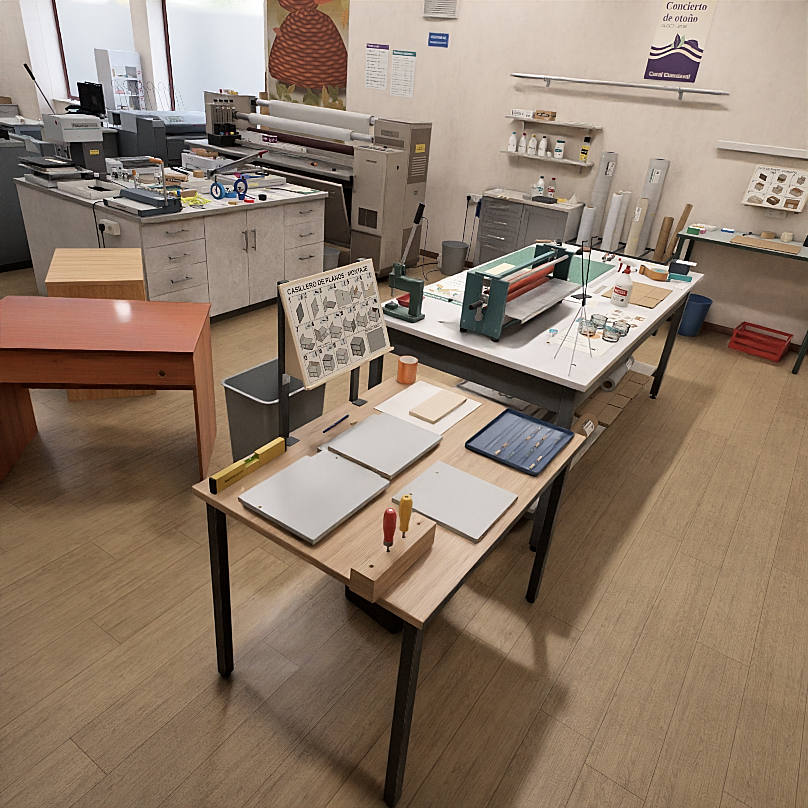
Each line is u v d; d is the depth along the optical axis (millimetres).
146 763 1915
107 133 7436
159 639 2306
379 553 1534
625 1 5361
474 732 2090
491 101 6277
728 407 4445
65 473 3121
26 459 3196
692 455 3811
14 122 7746
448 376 4495
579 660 2386
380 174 5647
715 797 1981
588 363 2619
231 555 2714
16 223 5501
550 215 5897
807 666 2469
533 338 2817
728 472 3676
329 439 2105
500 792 1928
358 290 2073
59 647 2244
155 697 2104
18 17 9629
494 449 2136
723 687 2343
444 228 7063
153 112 7598
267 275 5211
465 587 2666
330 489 1808
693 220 5633
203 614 2422
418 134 5837
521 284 2929
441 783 1935
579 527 3096
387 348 2198
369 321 2120
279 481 1820
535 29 5826
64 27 9910
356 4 6736
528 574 2770
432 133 6749
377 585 1473
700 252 5690
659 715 2213
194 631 2349
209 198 4801
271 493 1768
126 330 2868
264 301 5368
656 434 4004
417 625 1461
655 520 3203
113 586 2508
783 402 4597
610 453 3746
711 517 3270
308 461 1923
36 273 5089
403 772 1810
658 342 5472
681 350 5348
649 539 3063
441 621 2491
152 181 5150
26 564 2575
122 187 4625
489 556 2851
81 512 2878
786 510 3388
